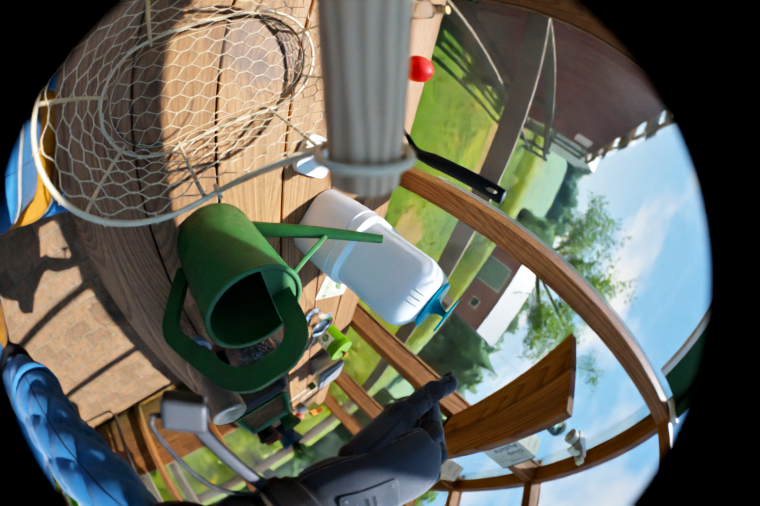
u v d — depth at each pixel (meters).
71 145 0.059
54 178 0.104
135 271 0.205
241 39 0.122
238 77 0.158
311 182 0.343
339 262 0.337
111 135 0.093
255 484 0.083
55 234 0.311
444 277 0.350
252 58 0.149
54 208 0.155
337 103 0.054
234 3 0.077
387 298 0.298
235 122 0.182
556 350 0.319
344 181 0.078
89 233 0.128
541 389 0.281
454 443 0.432
